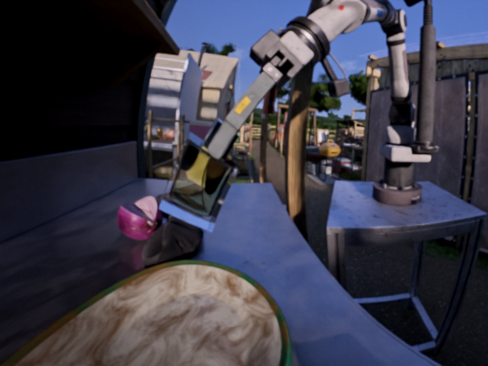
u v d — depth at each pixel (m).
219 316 0.059
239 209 0.295
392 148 0.501
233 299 0.085
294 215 0.613
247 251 0.181
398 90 0.561
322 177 3.921
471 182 1.457
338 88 0.244
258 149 6.749
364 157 2.549
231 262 0.144
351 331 0.103
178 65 1.888
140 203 0.090
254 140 10.258
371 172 2.405
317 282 0.168
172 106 1.445
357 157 6.873
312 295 0.143
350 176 4.193
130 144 0.158
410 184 0.593
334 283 0.173
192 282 0.071
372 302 0.738
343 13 0.220
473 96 1.519
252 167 3.742
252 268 0.152
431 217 0.460
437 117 1.761
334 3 0.211
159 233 0.088
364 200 0.562
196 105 1.741
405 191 0.549
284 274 0.165
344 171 4.560
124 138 0.146
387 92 2.303
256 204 0.344
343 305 0.138
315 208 2.249
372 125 2.462
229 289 0.092
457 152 1.582
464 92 1.576
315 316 0.113
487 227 1.299
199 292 0.068
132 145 0.166
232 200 0.323
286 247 0.225
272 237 0.240
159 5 0.183
